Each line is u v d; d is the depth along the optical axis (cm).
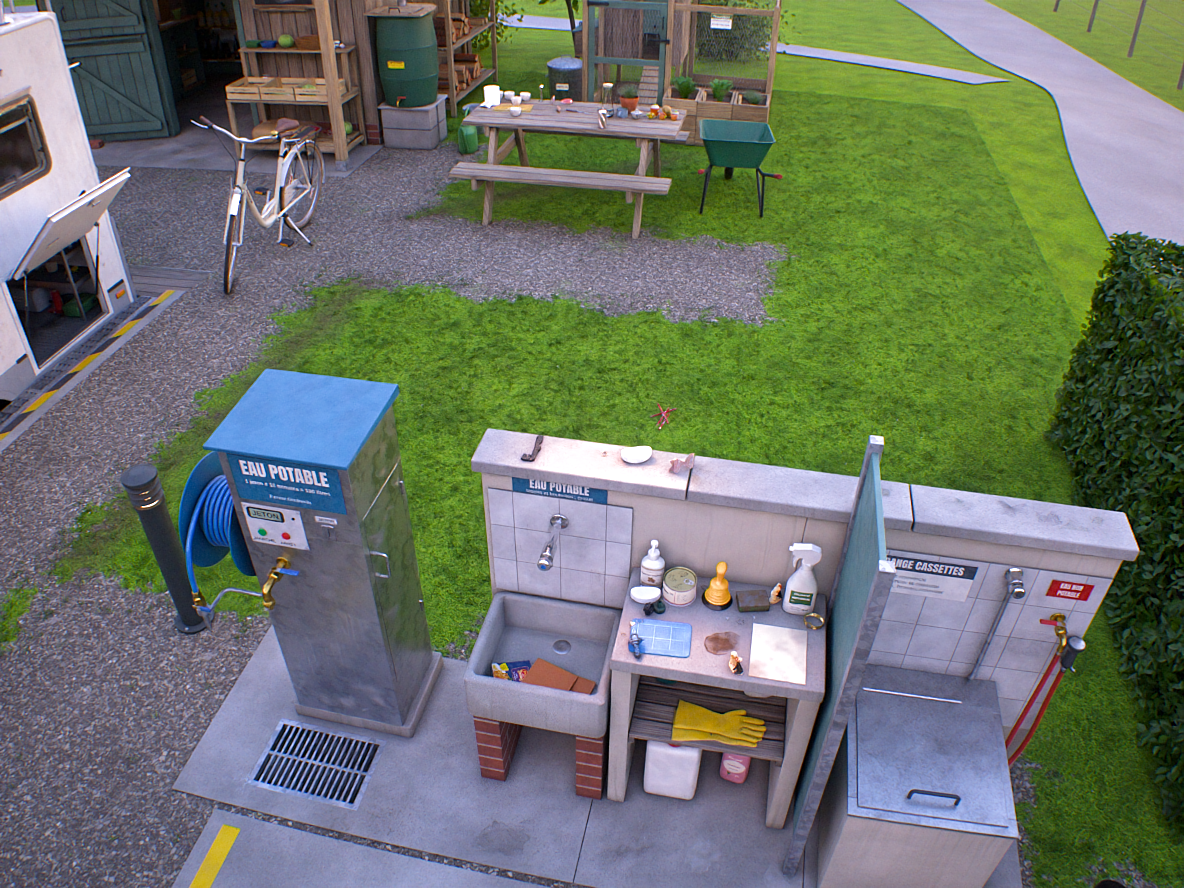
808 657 256.1
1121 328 404.3
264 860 284.3
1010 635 270.5
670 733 281.0
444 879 281.8
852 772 257.1
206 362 535.5
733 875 284.2
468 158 830.8
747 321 582.5
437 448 468.5
